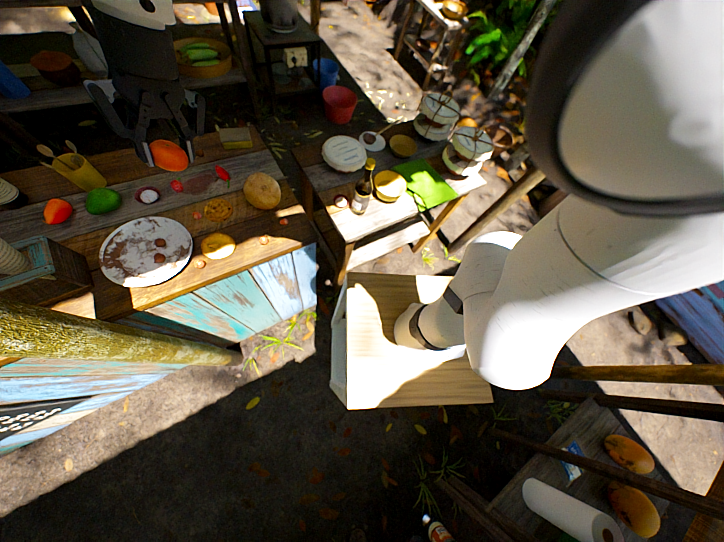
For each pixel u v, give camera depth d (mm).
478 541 1190
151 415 1162
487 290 337
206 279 614
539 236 218
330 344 1434
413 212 977
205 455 1139
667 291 164
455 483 1207
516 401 1492
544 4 1918
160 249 619
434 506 1215
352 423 1294
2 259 425
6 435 791
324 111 2233
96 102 289
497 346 297
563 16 79
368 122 2279
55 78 1397
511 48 2407
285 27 1708
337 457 1224
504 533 818
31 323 335
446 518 1204
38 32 2002
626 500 980
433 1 2250
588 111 78
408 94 2569
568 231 186
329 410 1299
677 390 1721
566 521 835
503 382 305
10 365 519
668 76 62
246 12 1755
